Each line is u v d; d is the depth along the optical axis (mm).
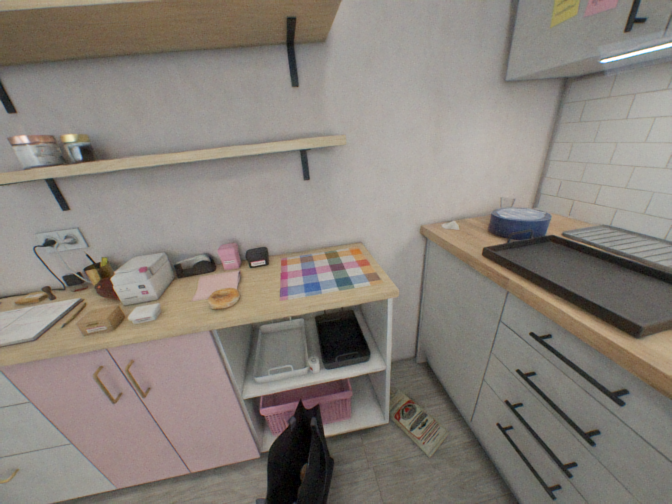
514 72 858
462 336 1000
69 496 961
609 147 873
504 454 855
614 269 655
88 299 895
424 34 842
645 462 465
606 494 542
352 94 884
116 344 684
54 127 786
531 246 820
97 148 829
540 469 712
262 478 1049
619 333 474
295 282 864
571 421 562
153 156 675
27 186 841
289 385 929
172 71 776
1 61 675
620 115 829
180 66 774
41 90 743
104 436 850
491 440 914
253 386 939
